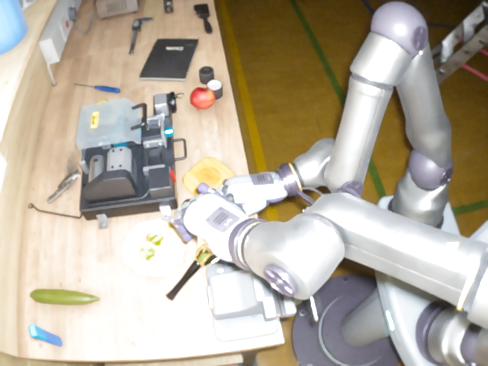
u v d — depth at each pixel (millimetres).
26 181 876
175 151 943
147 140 863
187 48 1157
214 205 518
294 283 366
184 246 791
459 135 2111
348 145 586
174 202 824
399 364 1394
